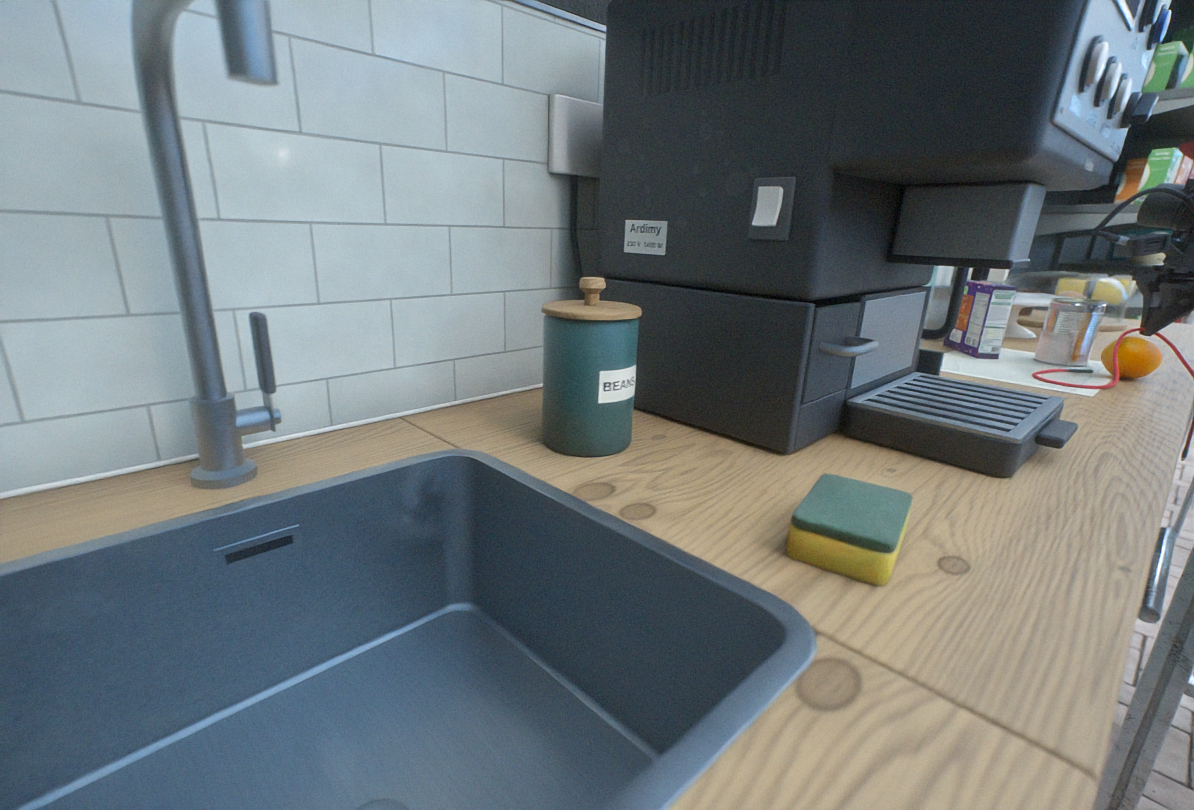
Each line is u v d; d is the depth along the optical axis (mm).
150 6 350
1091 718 279
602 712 480
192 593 432
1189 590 787
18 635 371
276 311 552
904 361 748
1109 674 307
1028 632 336
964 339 1124
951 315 790
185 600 430
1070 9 380
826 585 374
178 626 432
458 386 713
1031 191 538
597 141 753
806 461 574
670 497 489
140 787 411
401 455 558
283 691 493
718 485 515
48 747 397
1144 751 855
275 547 465
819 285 535
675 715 421
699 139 581
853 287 589
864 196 555
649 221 644
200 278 444
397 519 538
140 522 424
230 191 504
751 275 569
